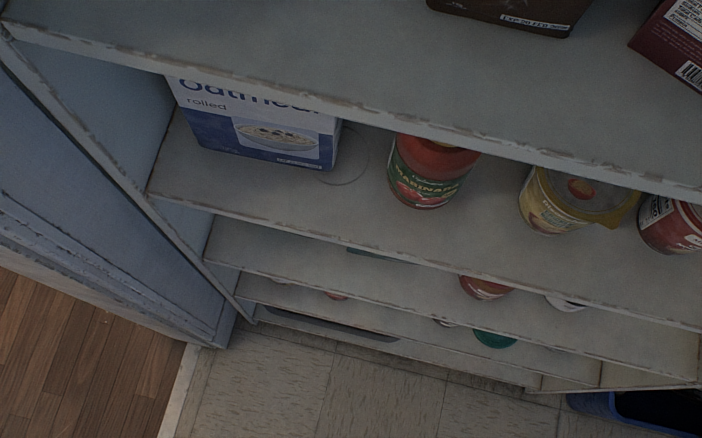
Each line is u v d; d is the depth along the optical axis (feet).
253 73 1.111
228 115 1.774
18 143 1.647
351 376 5.399
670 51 1.104
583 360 3.998
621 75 1.145
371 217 2.040
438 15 1.162
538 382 5.041
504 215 2.064
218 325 4.826
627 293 2.009
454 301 2.971
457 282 2.997
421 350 5.069
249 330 5.468
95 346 5.369
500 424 5.345
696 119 1.127
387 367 5.435
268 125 1.788
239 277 4.044
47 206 1.873
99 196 2.209
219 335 4.939
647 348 2.951
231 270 3.764
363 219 2.037
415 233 2.032
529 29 1.140
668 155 1.104
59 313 5.432
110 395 5.262
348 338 5.068
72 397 5.244
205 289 4.156
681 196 1.129
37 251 1.940
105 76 1.575
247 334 5.458
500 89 1.125
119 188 2.529
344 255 3.008
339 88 1.110
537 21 1.111
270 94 1.137
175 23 1.132
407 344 5.077
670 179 1.091
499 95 1.122
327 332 5.074
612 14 1.181
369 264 3.002
